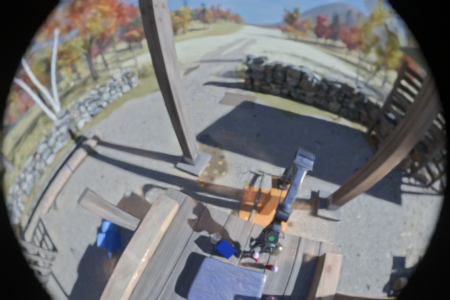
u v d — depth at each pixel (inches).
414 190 42.14
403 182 49.37
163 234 28.24
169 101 40.97
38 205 46.15
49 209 47.07
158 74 34.00
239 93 118.63
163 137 86.08
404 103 38.12
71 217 47.74
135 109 115.42
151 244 24.17
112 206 19.94
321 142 78.22
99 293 26.24
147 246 23.65
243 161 71.46
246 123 91.16
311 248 24.25
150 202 58.08
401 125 16.28
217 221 30.58
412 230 26.88
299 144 77.63
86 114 109.39
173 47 30.28
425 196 34.06
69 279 24.34
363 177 30.44
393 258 24.34
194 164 66.23
